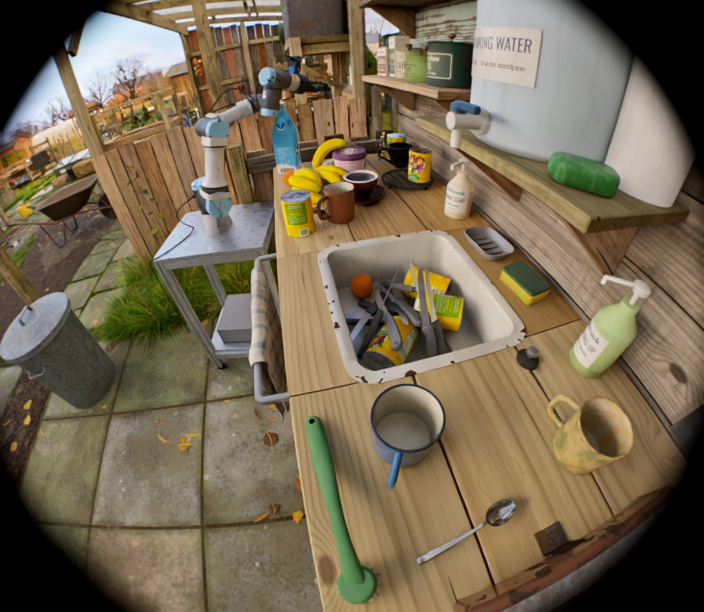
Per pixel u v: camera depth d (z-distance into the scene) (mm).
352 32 1462
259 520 979
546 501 292
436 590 241
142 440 1216
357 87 1722
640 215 236
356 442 383
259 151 1170
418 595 239
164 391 1422
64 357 1122
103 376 1381
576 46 214
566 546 231
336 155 901
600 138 280
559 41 219
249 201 1277
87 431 1227
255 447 1210
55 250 2836
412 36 832
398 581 253
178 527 942
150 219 1988
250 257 1026
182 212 2027
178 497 1033
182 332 1724
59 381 1133
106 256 2519
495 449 354
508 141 336
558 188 270
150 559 831
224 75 3969
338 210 754
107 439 1205
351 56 1596
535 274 555
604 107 250
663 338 328
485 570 248
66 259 2614
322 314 558
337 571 265
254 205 1240
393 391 360
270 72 776
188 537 915
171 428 1270
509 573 240
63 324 1099
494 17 256
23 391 1387
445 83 581
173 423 1290
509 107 308
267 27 3593
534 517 281
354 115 1837
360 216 814
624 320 332
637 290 305
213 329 1730
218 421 1302
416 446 368
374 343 571
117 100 40692
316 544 289
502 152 355
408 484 336
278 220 831
